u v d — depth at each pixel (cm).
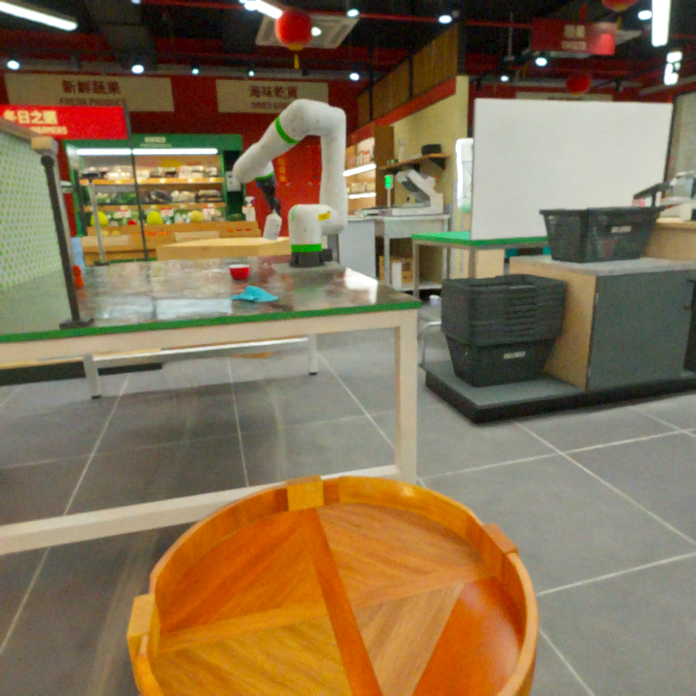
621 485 175.2
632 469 185.3
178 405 262.0
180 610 99.8
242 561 113.2
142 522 130.1
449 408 246.4
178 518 132.2
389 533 121.2
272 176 241.7
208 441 219.6
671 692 101.4
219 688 83.2
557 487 175.3
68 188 463.4
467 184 349.5
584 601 125.1
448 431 221.5
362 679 83.9
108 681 108.0
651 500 166.0
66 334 113.2
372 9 592.5
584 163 287.2
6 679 109.2
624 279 220.3
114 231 470.5
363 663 86.9
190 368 323.9
